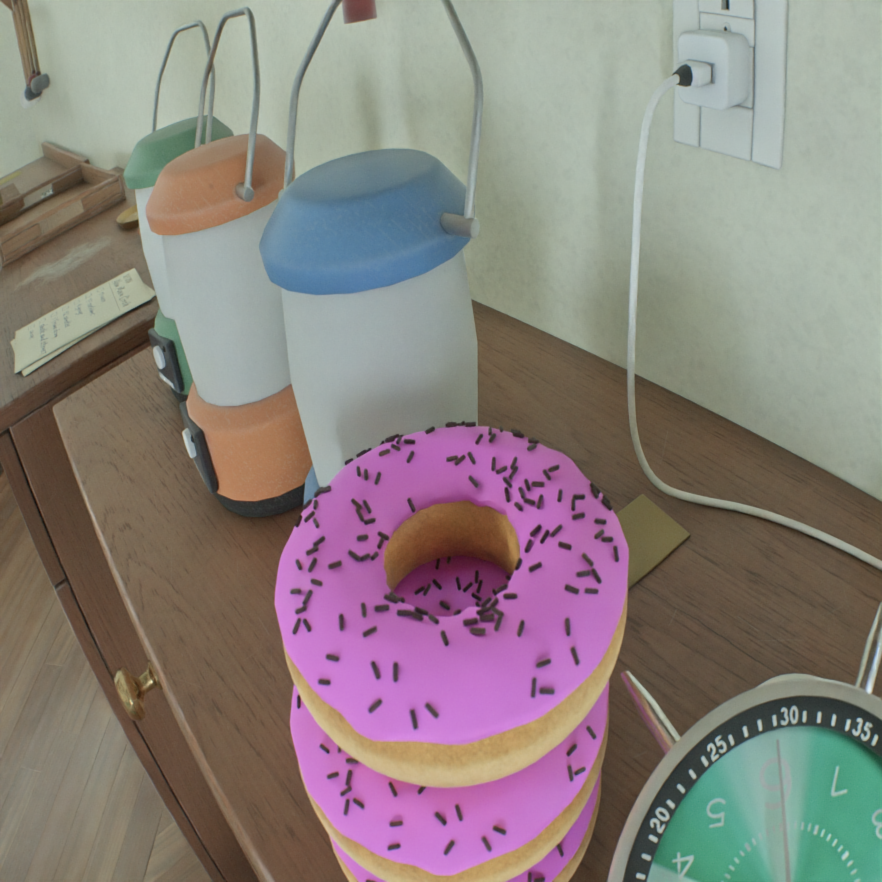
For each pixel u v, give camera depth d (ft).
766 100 0.939
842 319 0.980
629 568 0.996
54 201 4.033
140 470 1.364
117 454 1.424
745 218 1.075
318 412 0.794
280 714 0.877
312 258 0.687
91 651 2.245
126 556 1.156
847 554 0.936
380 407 0.765
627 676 0.606
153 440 1.449
